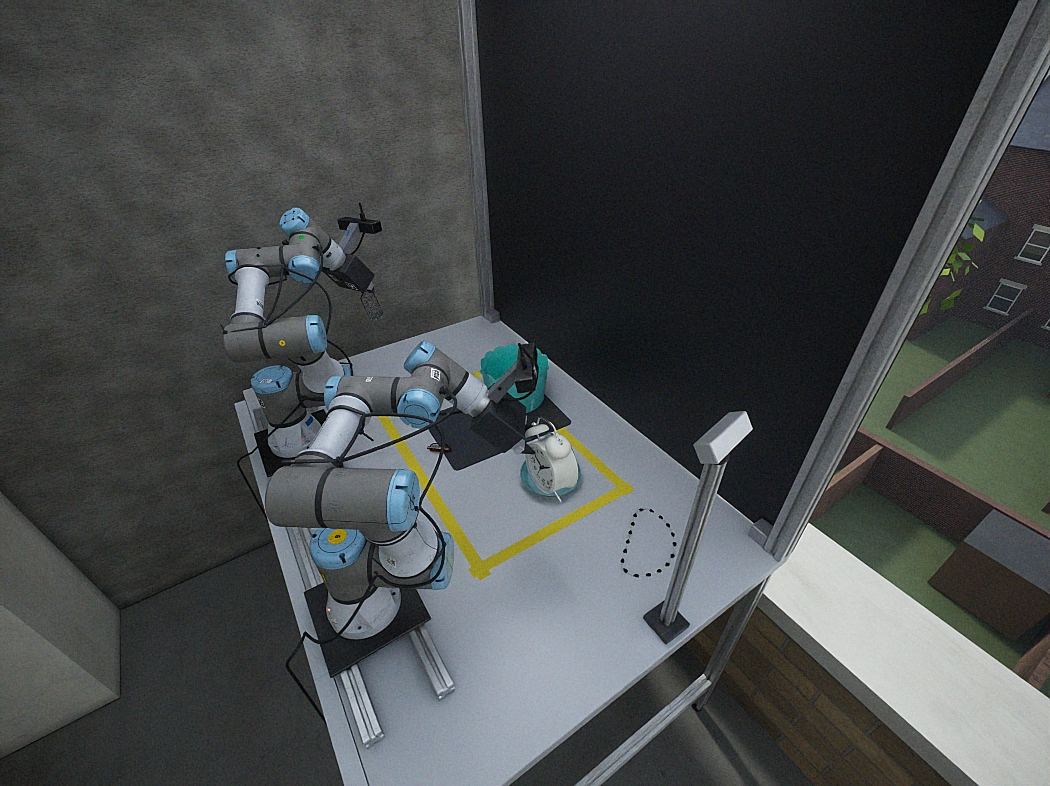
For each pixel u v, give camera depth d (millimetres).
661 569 997
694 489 1165
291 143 1365
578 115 1103
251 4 1178
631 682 838
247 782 1391
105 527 1617
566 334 1465
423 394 739
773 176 783
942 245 600
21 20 1002
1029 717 1003
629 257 1124
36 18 1011
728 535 1062
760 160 792
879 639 1131
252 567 1934
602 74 1004
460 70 1512
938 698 1033
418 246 1727
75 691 1465
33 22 1011
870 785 1188
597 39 984
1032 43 483
